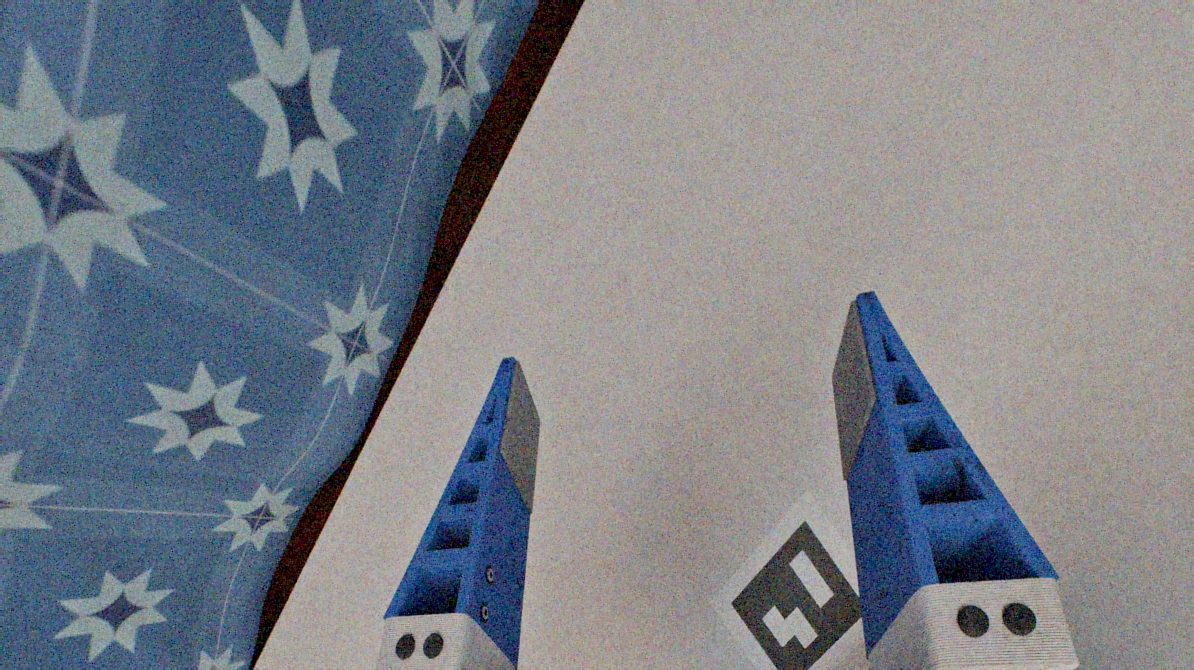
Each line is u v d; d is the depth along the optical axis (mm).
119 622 267
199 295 191
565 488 280
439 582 103
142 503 238
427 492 302
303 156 192
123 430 204
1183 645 222
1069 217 202
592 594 289
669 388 255
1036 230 206
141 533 247
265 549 324
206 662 331
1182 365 203
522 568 120
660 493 267
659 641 284
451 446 292
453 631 90
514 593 114
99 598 250
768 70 218
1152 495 214
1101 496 219
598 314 256
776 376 241
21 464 189
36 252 149
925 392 88
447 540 105
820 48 212
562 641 300
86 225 154
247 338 215
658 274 245
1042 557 72
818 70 213
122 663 279
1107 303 205
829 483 245
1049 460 221
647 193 239
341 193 212
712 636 276
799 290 232
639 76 230
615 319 255
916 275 219
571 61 236
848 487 108
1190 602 218
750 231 232
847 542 249
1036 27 194
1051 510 224
